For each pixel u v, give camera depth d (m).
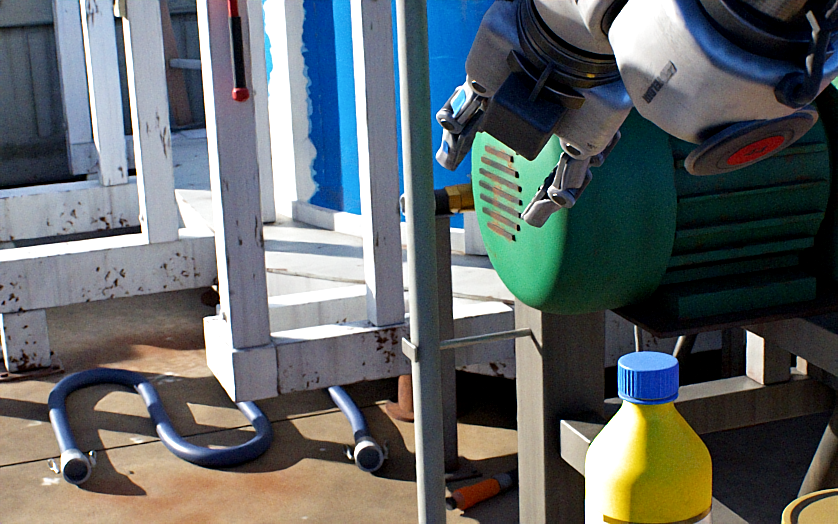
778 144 0.576
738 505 3.191
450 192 3.243
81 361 4.291
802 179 1.679
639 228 1.591
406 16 1.964
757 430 3.594
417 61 1.979
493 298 3.542
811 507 0.933
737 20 0.512
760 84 0.523
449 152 0.820
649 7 0.540
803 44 0.514
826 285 1.778
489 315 3.454
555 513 2.197
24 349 4.170
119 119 4.945
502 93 0.696
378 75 3.240
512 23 0.688
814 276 1.724
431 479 2.137
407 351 2.100
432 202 2.040
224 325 3.305
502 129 0.713
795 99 0.520
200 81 6.246
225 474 3.459
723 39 0.522
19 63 5.977
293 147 4.343
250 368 3.272
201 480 3.431
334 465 3.486
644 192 1.582
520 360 2.205
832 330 1.640
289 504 3.284
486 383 3.899
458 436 3.630
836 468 2.385
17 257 4.118
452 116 0.787
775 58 0.523
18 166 6.090
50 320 4.693
